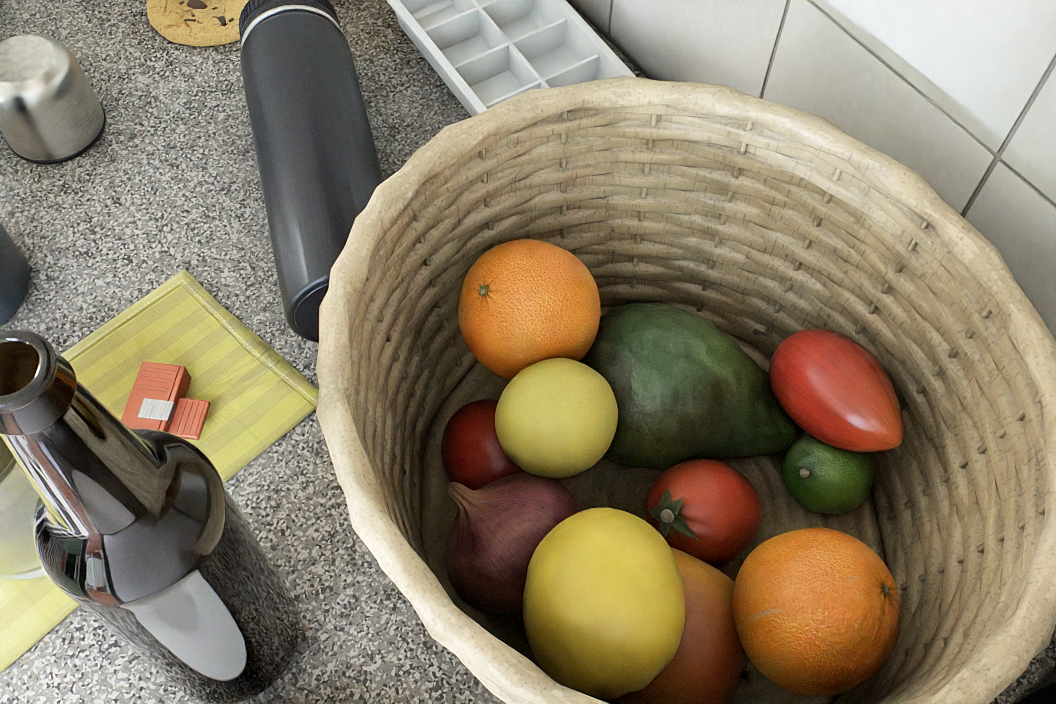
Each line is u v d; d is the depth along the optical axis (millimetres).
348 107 636
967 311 482
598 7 759
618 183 566
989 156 519
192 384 612
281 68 640
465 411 550
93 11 776
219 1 772
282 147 612
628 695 477
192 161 703
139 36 763
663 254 605
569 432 480
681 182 562
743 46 641
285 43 650
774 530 565
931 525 522
